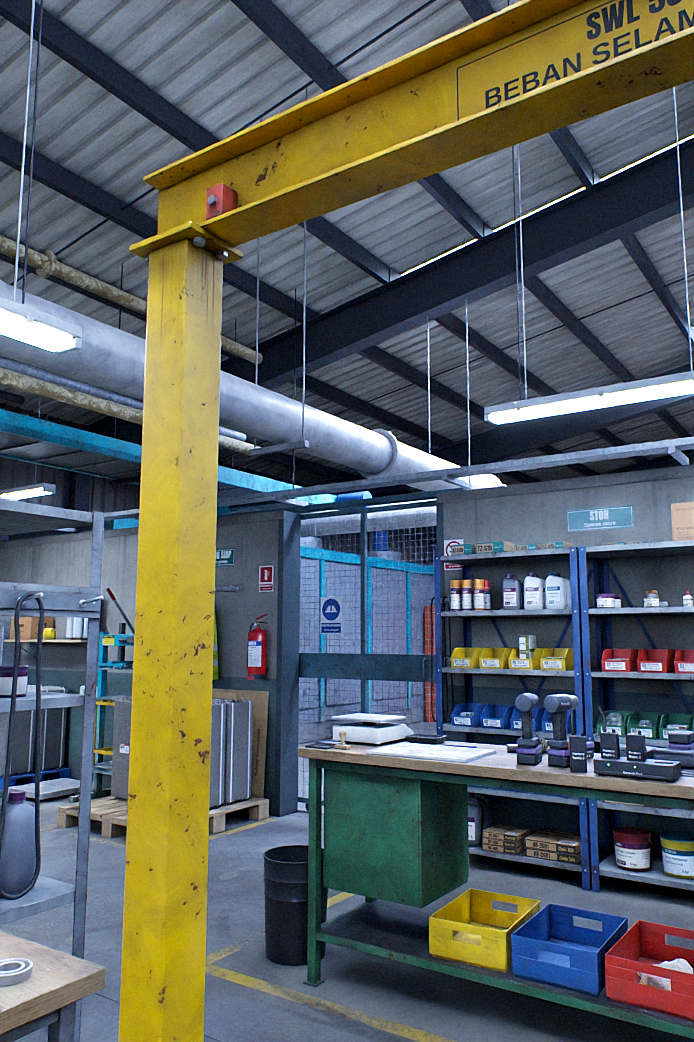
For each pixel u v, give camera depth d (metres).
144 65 5.078
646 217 6.391
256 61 5.153
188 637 1.353
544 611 4.676
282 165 1.378
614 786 2.572
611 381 11.619
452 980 3.205
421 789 3.054
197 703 1.358
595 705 4.884
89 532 7.805
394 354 9.702
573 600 4.583
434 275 7.505
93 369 3.826
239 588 6.620
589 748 3.015
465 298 7.272
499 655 5.056
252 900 4.176
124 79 5.044
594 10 1.081
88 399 5.229
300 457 13.019
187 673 1.344
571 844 4.467
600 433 13.405
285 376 8.366
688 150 6.306
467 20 5.093
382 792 3.141
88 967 1.485
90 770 2.313
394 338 9.281
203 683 1.374
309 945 3.193
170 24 4.799
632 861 4.295
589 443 14.471
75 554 7.894
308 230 6.717
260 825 5.843
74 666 7.699
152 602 1.363
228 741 5.918
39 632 2.145
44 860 4.918
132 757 1.345
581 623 4.993
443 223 7.186
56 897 2.193
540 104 1.089
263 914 3.965
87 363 3.783
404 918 3.330
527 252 6.990
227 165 1.457
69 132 5.520
